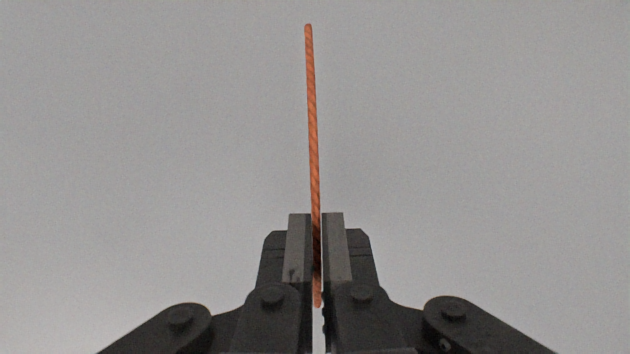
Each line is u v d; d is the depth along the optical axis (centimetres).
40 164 33.3
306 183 34.1
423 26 33.7
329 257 11.2
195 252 34.1
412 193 34.4
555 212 34.9
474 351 8.2
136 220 33.8
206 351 9.0
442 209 34.6
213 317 9.9
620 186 35.0
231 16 33.1
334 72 33.6
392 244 34.6
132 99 33.2
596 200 35.0
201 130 33.6
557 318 35.4
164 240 34.0
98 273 33.9
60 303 34.0
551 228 35.0
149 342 8.5
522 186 34.7
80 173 33.4
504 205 34.7
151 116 33.4
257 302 9.5
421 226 34.6
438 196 34.5
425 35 33.7
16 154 33.2
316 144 12.8
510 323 35.3
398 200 34.4
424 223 34.6
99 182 33.5
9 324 33.9
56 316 34.0
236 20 33.2
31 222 33.5
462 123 34.2
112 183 33.6
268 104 33.6
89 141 33.3
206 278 34.2
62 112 33.1
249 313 9.2
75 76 33.0
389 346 8.3
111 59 33.0
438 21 33.7
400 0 33.5
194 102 33.4
